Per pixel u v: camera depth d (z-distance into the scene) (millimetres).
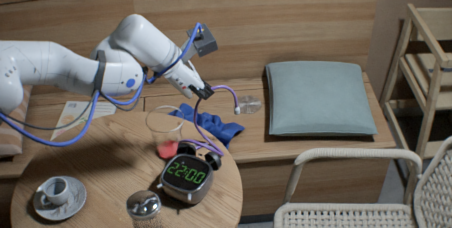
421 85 1988
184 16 1908
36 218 1261
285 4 1912
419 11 1961
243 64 2089
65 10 1833
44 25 1865
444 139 2474
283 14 1942
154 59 1103
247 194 1987
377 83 2427
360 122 1817
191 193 1257
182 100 2044
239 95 2061
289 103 1854
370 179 2001
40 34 1890
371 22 1998
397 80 2425
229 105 2020
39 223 1250
